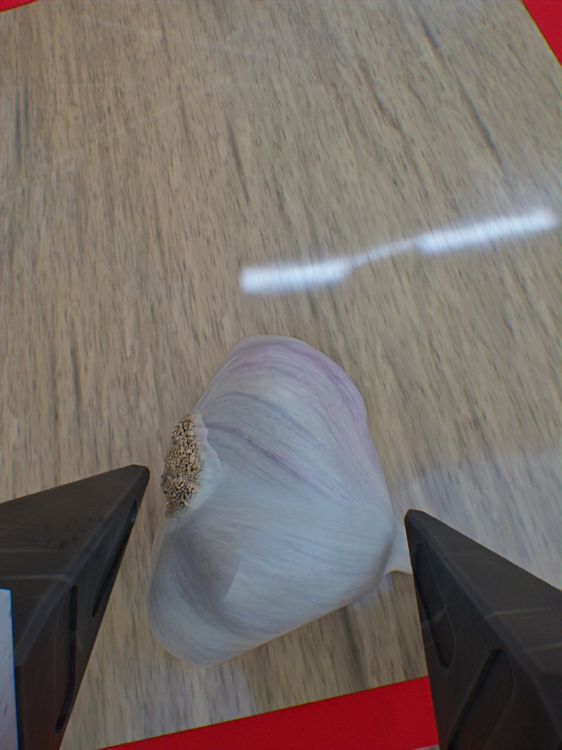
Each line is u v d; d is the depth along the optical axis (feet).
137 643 0.437
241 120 0.622
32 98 0.692
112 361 0.534
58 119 0.670
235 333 0.524
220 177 0.597
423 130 0.578
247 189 0.585
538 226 0.516
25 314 0.570
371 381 0.486
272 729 0.400
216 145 0.614
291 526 0.291
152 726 0.413
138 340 0.538
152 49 0.690
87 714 0.423
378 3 0.658
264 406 0.301
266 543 0.286
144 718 0.416
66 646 0.225
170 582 0.304
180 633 0.295
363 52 0.632
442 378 0.477
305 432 0.303
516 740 0.197
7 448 0.517
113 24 0.721
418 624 0.411
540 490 0.432
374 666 0.405
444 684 0.264
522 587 0.268
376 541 0.319
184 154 0.617
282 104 0.622
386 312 0.508
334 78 0.624
